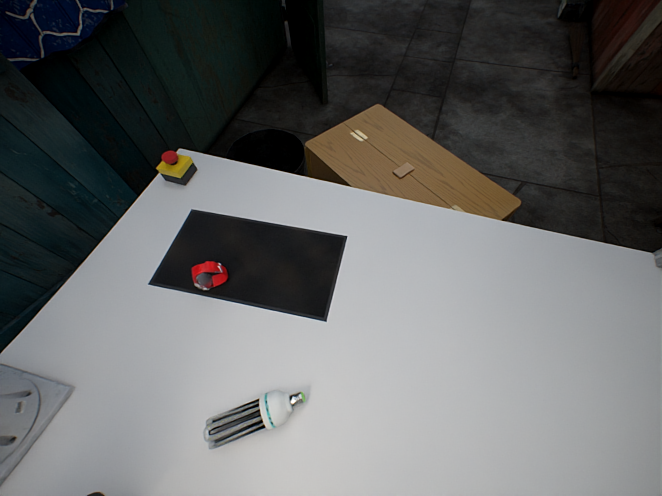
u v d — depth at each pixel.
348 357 0.664
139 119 1.681
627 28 2.314
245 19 2.287
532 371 0.642
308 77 2.708
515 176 2.073
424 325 0.694
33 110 1.059
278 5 2.648
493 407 0.610
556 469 0.563
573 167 2.098
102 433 0.608
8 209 1.120
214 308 0.727
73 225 1.320
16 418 0.591
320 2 1.912
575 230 1.847
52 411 0.619
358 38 3.011
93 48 1.392
